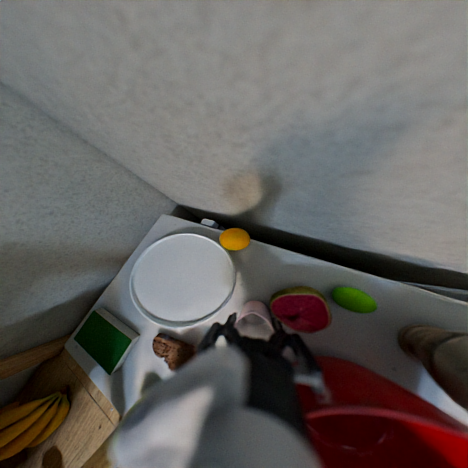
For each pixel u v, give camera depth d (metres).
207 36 0.078
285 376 0.101
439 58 0.061
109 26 0.088
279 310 0.225
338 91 0.082
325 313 0.207
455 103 0.071
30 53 0.126
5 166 0.210
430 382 0.191
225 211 0.425
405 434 0.174
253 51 0.078
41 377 0.380
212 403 0.060
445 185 0.115
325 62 0.073
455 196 0.121
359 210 0.189
